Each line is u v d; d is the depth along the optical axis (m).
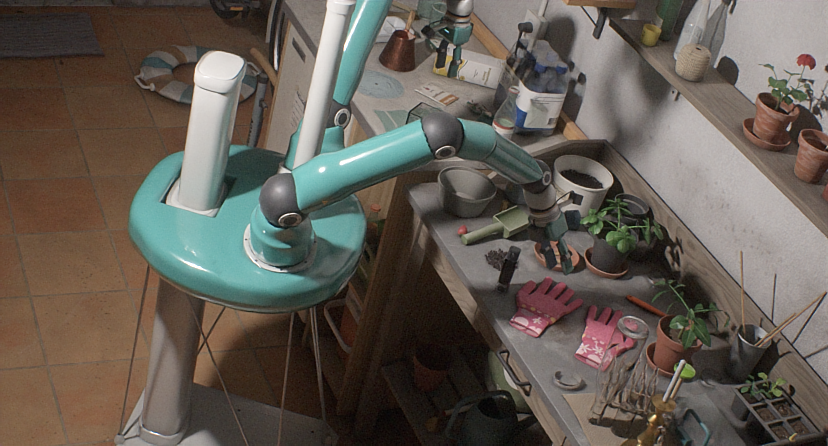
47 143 4.401
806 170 2.490
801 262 2.674
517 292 2.804
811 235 2.643
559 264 2.956
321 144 2.584
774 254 2.754
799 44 2.644
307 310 3.763
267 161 2.855
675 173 3.072
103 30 5.226
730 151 2.876
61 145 4.413
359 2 2.716
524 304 2.767
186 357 2.876
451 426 3.086
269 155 2.882
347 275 2.625
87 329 3.629
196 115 2.526
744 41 2.809
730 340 2.847
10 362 3.423
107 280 3.844
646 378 2.507
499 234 3.008
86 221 4.072
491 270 2.874
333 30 2.423
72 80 4.814
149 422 2.985
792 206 2.691
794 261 2.694
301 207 2.393
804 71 2.636
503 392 3.078
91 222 4.074
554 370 2.616
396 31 3.537
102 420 3.334
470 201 2.985
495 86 3.567
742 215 2.847
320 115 2.529
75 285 3.784
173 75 4.966
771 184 2.751
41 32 5.072
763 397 2.612
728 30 2.858
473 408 3.112
